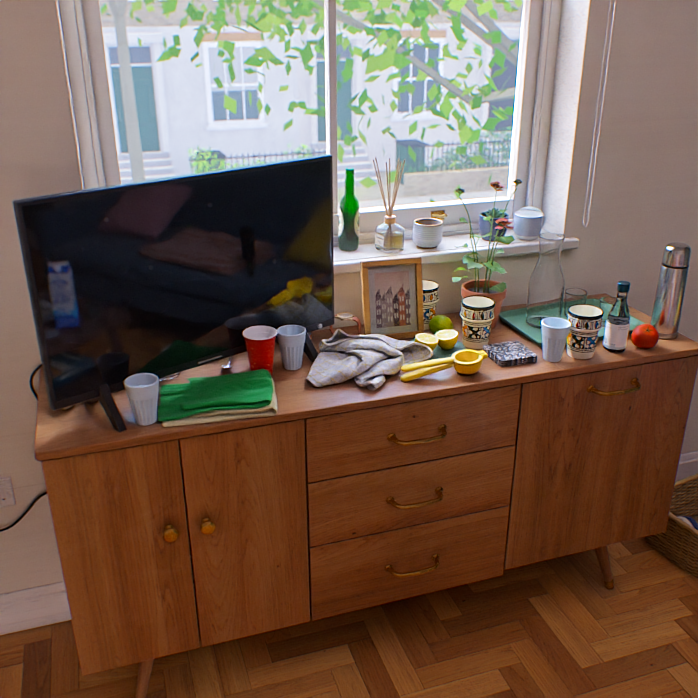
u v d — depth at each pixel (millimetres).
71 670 2056
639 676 2034
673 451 2111
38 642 2146
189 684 2012
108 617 1740
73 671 2053
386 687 2002
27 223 1430
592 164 2198
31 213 1428
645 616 2230
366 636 2163
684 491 2584
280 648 2124
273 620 1896
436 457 1859
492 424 1874
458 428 1846
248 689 1997
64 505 1599
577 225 2262
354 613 2244
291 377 1836
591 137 2164
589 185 2222
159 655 1827
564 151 2200
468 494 1937
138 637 1788
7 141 1706
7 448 1979
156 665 2070
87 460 1576
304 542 1833
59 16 1751
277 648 2124
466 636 2162
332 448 1754
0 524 2055
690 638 2153
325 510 1816
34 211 1431
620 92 2137
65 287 1514
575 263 2312
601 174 2221
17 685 2011
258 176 1714
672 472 2142
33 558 2124
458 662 2077
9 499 2027
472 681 2019
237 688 2000
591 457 2022
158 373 1711
